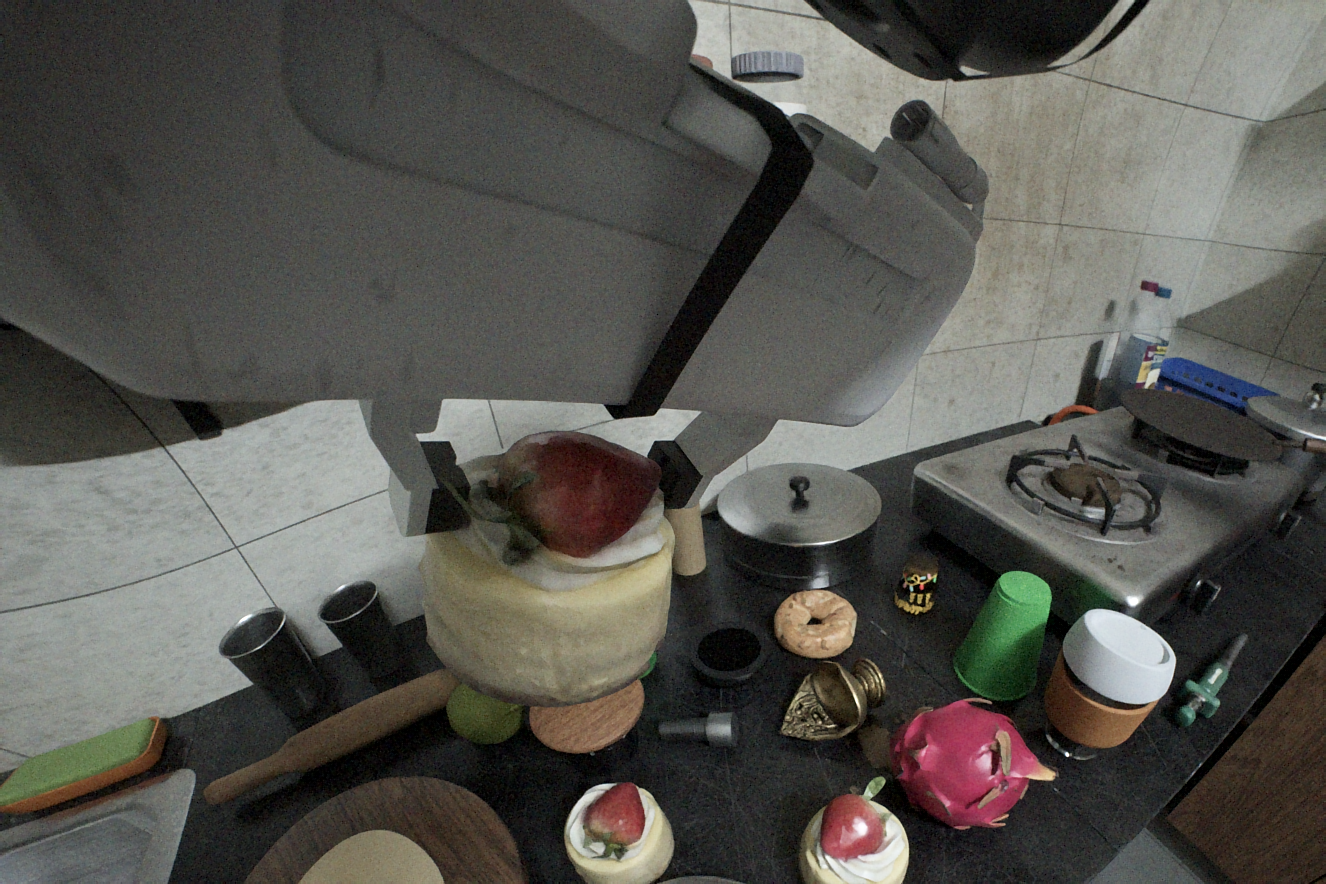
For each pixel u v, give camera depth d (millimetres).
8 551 365
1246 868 993
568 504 125
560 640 140
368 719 452
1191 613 594
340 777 446
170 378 58
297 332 64
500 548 130
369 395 81
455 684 493
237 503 432
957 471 649
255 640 474
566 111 64
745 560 629
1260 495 633
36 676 415
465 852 364
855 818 353
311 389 72
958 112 566
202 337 57
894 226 116
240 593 476
